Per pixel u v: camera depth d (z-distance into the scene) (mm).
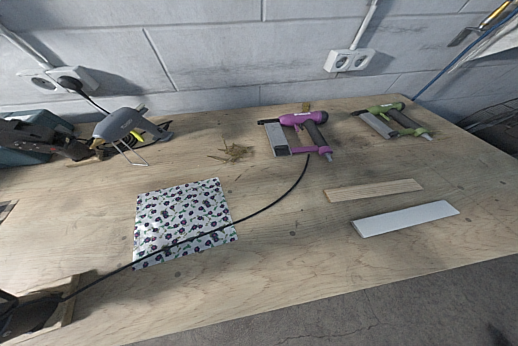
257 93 610
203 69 492
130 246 312
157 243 314
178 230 329
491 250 302
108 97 525
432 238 317
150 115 622
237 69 510
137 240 317
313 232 326
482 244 309
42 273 284
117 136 347
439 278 926
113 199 378
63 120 522
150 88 520
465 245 308
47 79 413
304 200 373
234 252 303
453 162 445
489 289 891
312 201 371
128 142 507
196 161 455
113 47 404
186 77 507
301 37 455
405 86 709
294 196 380
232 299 259
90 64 430
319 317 823
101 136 322
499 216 345
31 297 228
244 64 499
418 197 376
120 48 408
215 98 599
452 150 476
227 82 547
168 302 257
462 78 723
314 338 776
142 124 413
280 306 253
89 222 343
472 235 320
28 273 284
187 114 613
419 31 495
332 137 519
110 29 372
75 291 263
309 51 495
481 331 787
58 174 428
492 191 385
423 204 355
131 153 478
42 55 395
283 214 351
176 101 583
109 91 507
